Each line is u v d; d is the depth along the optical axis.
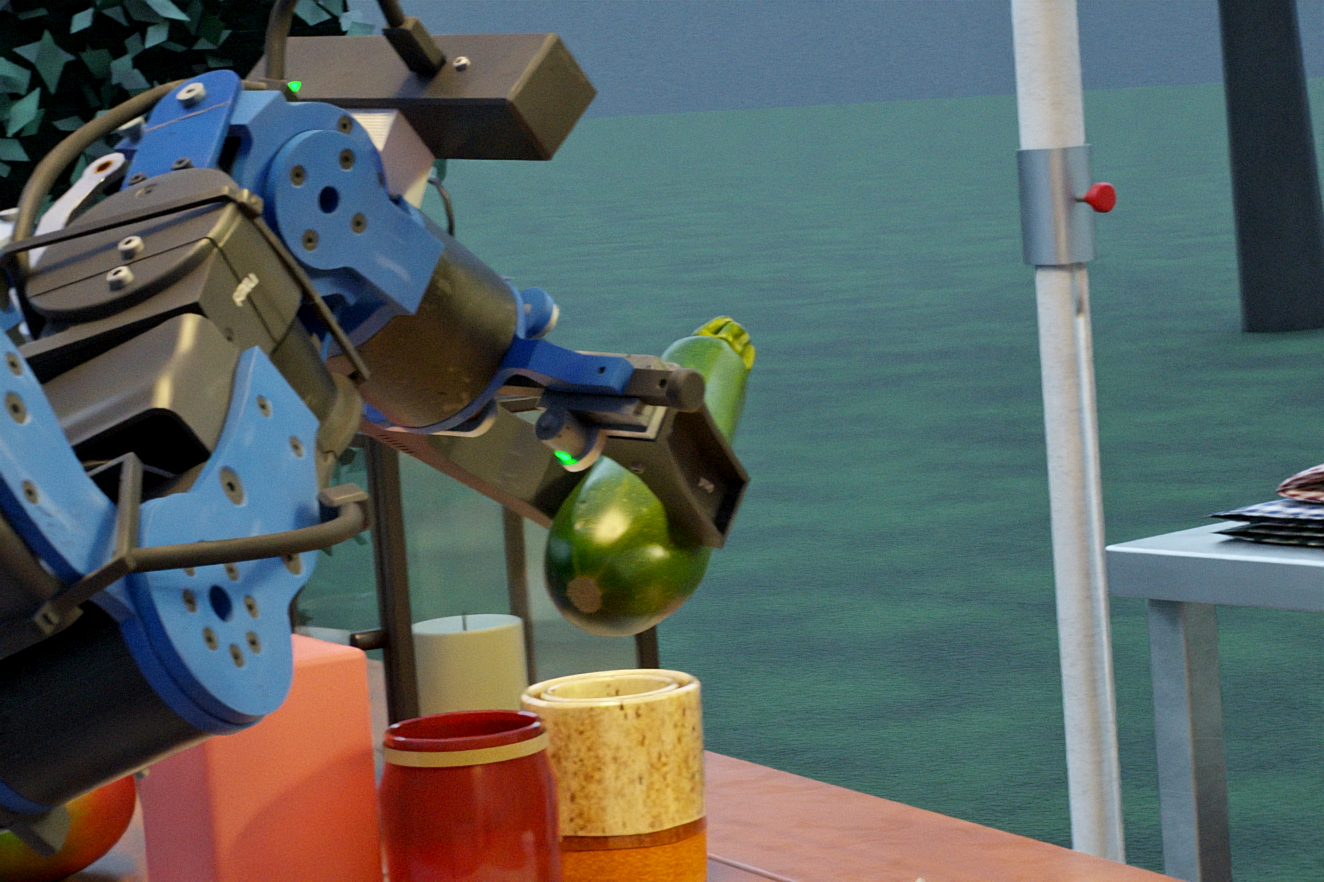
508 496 1.218
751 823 1.753
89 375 0.961
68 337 0.972
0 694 0.884
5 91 6.044
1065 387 3.210
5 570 0.847
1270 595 2.817
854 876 1.626
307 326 1.077
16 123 5.928
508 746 1.504
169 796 1.559
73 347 0.970
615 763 1.594
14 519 0.846
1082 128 3.201
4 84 6.016
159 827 1.573
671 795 1.604
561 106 1.085
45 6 6.162
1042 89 3.181
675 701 1.603
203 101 1.059
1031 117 3.195
